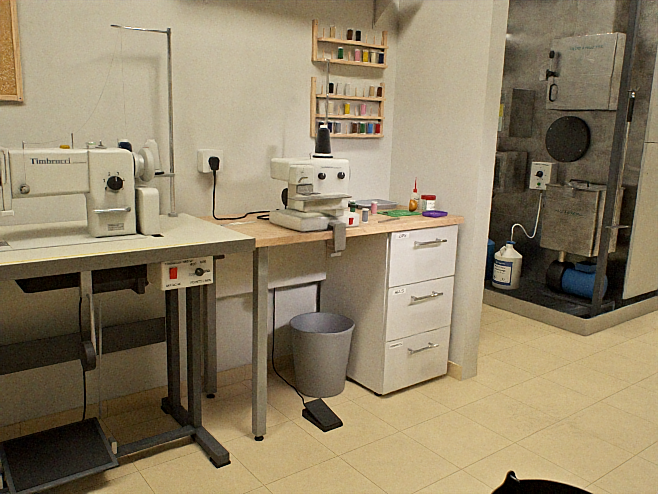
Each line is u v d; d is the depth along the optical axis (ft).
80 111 6.586
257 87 7.864
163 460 6.529
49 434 6.160
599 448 7.064
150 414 7.523
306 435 7.141
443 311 8.531
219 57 7.463
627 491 6.241
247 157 7.965
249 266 8.015
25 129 6.288
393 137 9.460
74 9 6.363
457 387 8.579
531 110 13.141
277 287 8.658
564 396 8.403
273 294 8.638
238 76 7.668
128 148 6.628
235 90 7.679
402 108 9.234
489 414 7.808
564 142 12.497
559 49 11.504
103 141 6.794
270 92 7.996
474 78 8.070
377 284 7.923
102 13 6.539
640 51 11.207
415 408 7.906
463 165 8.372
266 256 6.543
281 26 7.915
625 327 11.428
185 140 7.390
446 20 8.362
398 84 9.253
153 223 6.002
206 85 7.426
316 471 6.416
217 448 6.533
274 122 8.119
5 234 5.836
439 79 8.572
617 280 12.020
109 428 7.157
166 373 7.821
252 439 7.014
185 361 7.960
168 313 7.206
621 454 6.949
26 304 6.613
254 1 7.612
